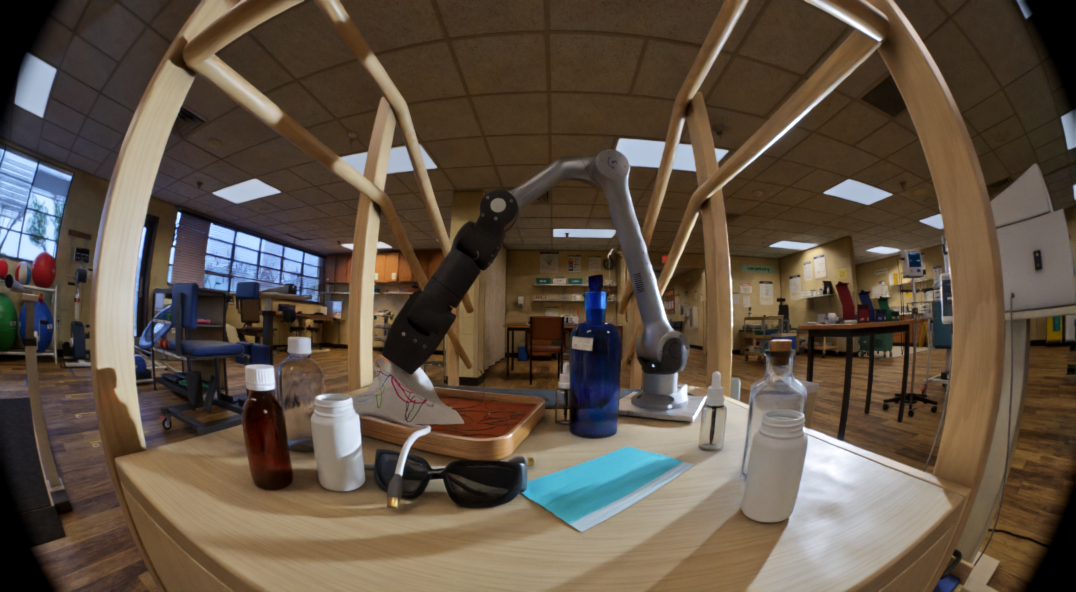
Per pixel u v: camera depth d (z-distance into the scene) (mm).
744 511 193
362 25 1300
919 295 4532
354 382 706
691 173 3325
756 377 3829
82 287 1227
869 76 1137
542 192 577
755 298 7201
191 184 2561
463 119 2478
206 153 2075
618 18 1385
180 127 1511
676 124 806
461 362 3882
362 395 491
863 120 1607
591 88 2074
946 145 114
